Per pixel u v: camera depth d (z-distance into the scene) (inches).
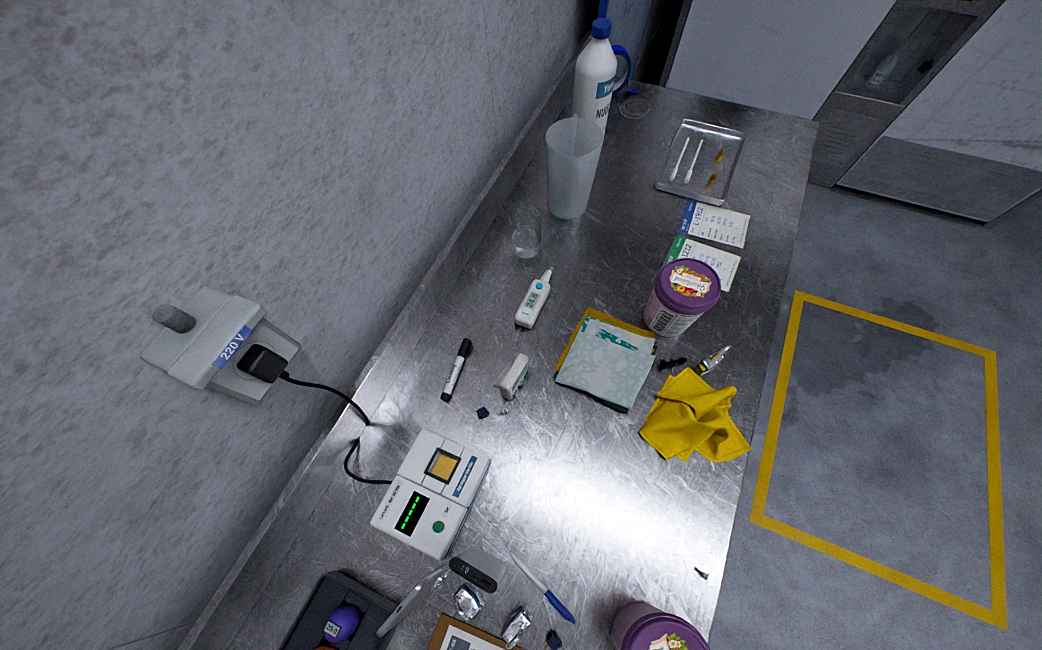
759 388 24.22
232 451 18.51
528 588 20.14
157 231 12.28
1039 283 67.77
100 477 13.48
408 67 19.63
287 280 17.69
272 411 19.96
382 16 17.03
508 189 30.93
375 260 23.11
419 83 20.83
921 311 66.21
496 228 30.23
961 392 60.18
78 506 13.18
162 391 14.34
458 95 24.56
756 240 28.98
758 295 27.00
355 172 19.02
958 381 60.92
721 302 26.86
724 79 69.46
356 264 21.67
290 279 17.83
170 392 14.63
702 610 19.51
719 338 25.73
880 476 55.48
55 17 8.85
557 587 20.12
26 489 11.67
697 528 21.06
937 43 58.65
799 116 69.70
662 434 22.77
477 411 23.62
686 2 62.37
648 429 22.78
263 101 13.75
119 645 16.80
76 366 11.66
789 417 59.38
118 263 11.66
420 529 19.63
